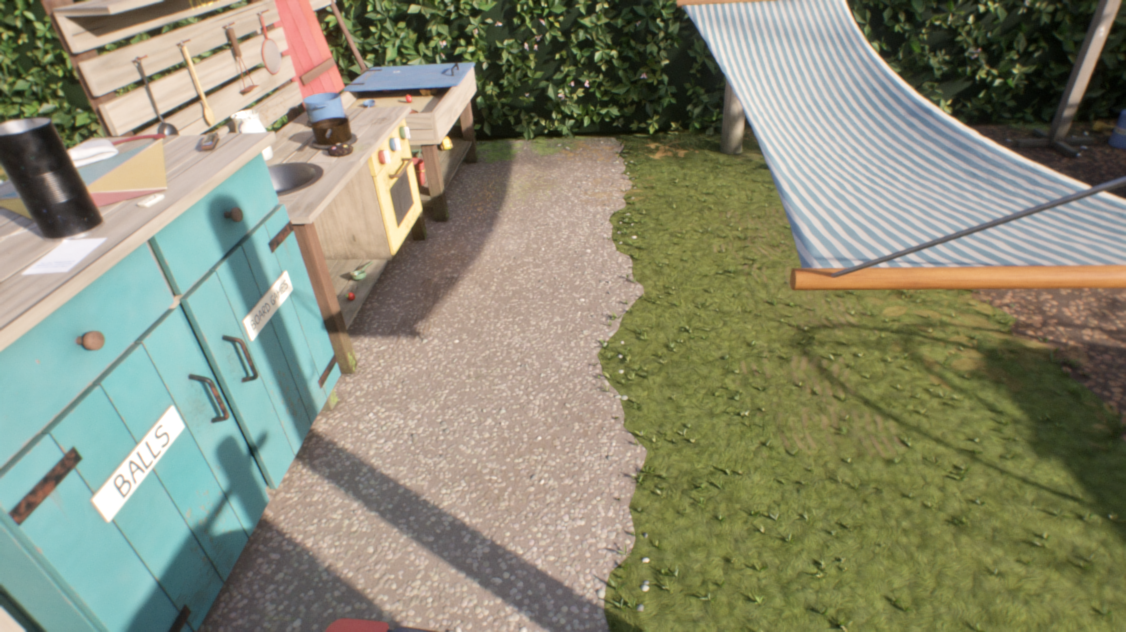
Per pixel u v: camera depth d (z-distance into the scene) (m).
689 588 1.500
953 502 1.653
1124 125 3.434
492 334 2.395
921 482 1.712
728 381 2.097
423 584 1.549
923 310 2.357
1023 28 3.581
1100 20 3.178
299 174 2.243
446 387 2.157
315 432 2.012
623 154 3.847
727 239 2.895
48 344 1.024
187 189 1.352
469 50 3.870
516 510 1.717
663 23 3.764
